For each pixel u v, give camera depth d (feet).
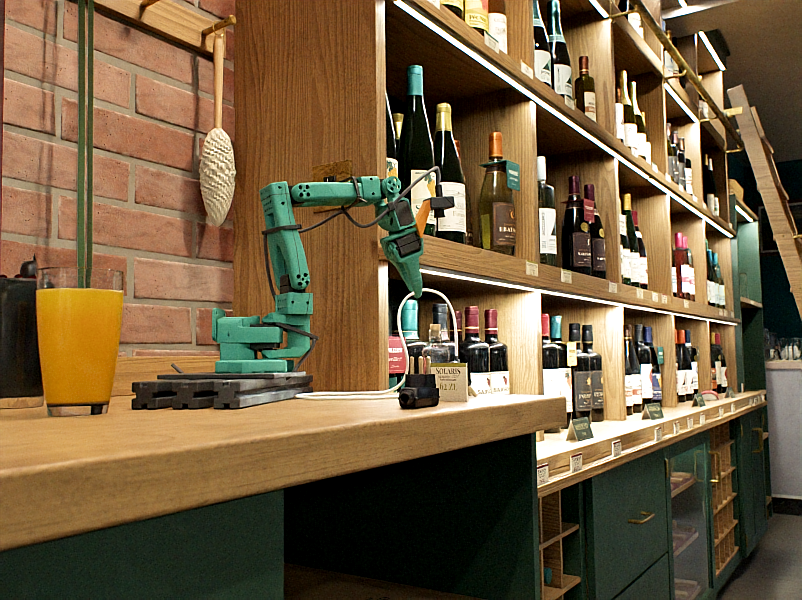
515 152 5.851
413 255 3.507
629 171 8.646
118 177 3.895
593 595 5.392
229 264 4.523
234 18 4.260
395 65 5.431
